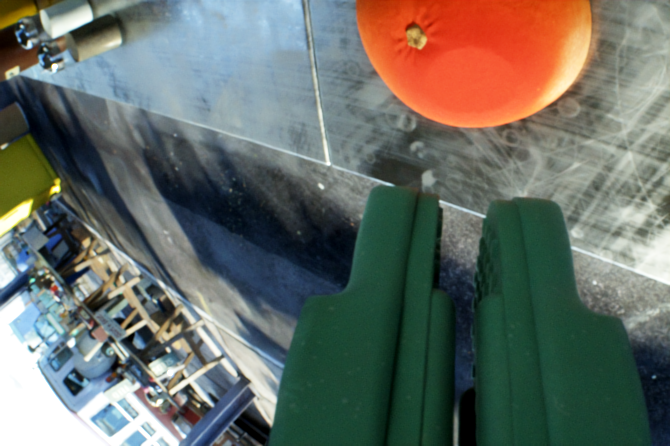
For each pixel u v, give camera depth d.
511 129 0.230
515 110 0.187
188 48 0.315
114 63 0.390
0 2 0.370
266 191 2.095
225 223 2.543
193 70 0.329
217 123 0.357
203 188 2.429
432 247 0.056
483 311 0.051
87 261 4.652
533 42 0.158
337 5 0.230
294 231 2.184
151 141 2.445
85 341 4.197
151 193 2.931
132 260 4.437
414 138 0.265
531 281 0.053
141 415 6.288
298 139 0.317
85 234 5.065
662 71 0.175
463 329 1.980
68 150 3.606
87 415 5.384
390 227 0.057
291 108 0.301
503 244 0.057
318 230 2.069
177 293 4.094
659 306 1.383
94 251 5.073
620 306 1.465
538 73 0.168
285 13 0.250
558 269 0.055
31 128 4.106
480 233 1.577
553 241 0.058
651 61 0.175
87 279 7.855
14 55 0.360
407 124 0.261
